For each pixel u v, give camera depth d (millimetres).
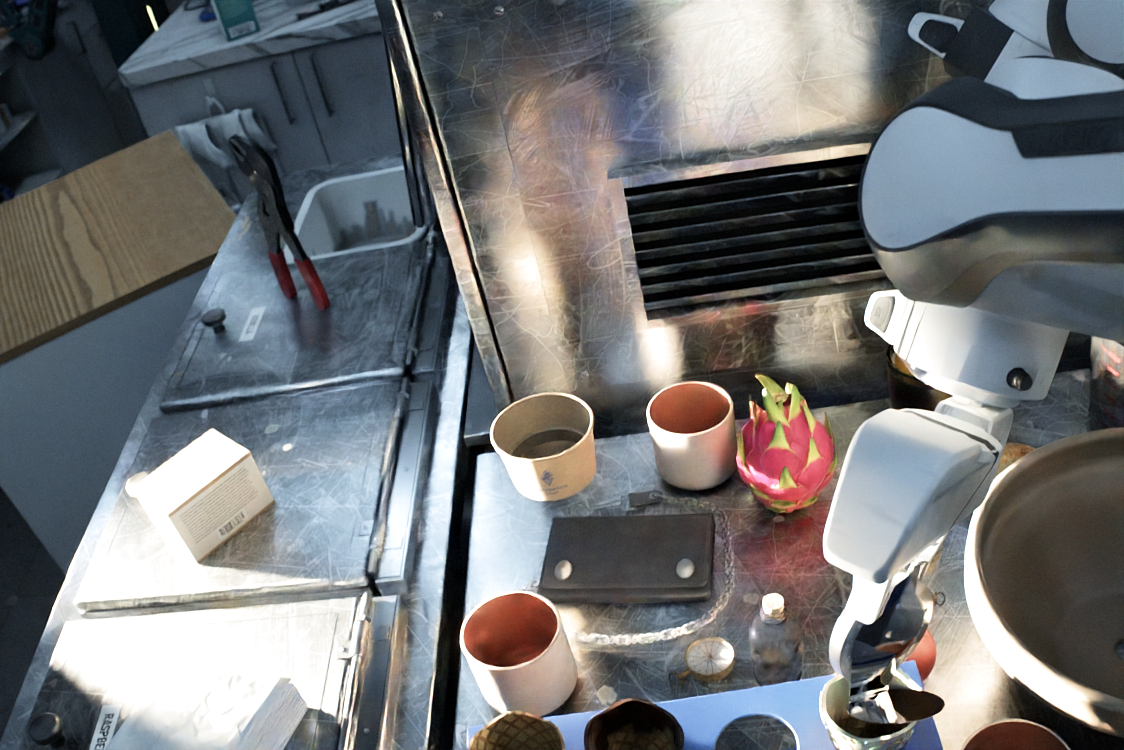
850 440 1016
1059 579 801
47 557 2413
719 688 818
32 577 2363
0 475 1783
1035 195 348
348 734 803
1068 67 473
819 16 836
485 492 1050
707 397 1012
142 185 2142
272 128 2581
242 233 1616
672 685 828
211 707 797
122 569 1002
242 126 2506
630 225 959
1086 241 326
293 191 1706
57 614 1007
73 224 2057
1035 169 348
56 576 2352
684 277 1000
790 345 1056
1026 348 507
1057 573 801
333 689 844
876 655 599
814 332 1046
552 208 953
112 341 1786
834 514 506
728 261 977
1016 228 355
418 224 1433
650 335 1046
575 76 871
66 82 3488
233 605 969
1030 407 1003
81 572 1053
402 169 1675
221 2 2396
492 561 973
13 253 2009
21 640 2197
